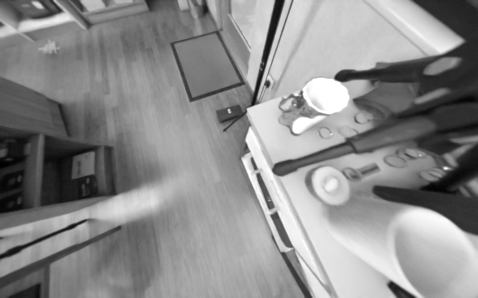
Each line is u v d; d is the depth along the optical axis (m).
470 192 0.167
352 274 0.147
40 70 1.146
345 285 0.144
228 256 0.736
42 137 0.589
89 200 0.671
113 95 1.069
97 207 0.810
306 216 0.165
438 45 0.203
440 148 0.161
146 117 1.007
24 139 0.577
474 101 0.068
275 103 0.217
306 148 0.193
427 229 0.109
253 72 0.883
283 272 0.715
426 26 0.217
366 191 0.159
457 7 0.203
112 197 0.828
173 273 0.711
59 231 0.677
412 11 0.229
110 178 0.852
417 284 0.097
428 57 0.208
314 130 0.202
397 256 0.121
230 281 0.701
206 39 1.271
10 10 1.151
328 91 0.150
